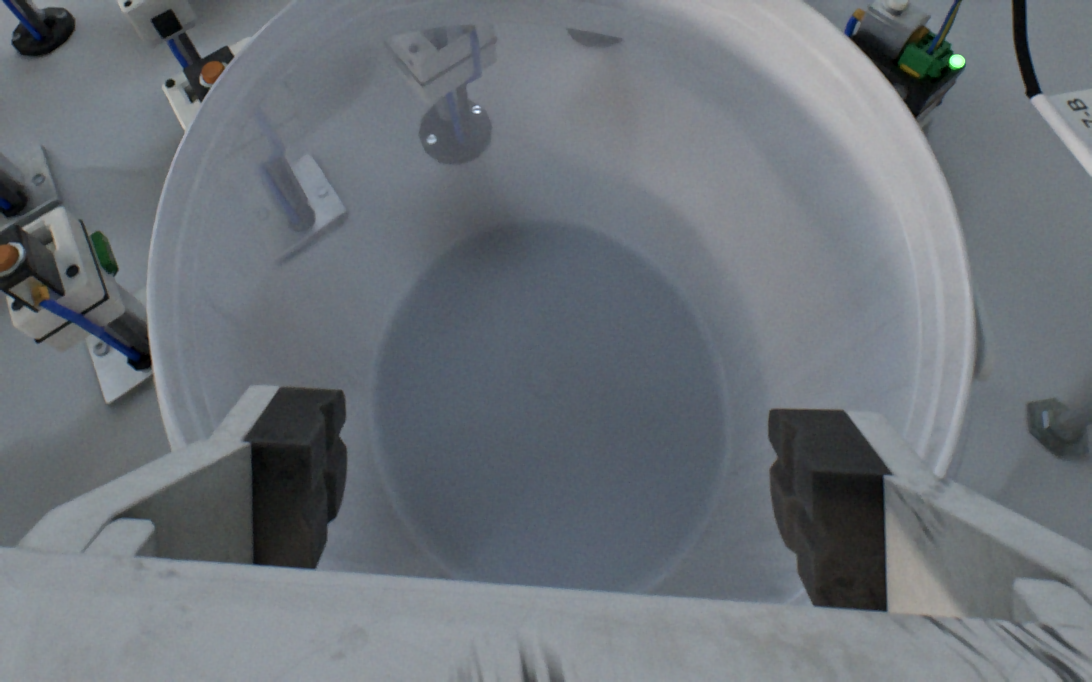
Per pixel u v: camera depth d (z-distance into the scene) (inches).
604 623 2.23
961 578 3.09
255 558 3.79
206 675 2.07
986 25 16.49
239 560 3.70
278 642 2.17
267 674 2.07
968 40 16.27
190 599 2.34
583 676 2.04
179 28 15.03
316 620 2.25
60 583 2.42
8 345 13.88
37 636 2.21
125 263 14.77
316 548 3.82
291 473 3.77
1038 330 12.21
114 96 17.79
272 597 2.35
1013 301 12.55
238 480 3.71
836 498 3.46
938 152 14.54
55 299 10.51
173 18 14.79
